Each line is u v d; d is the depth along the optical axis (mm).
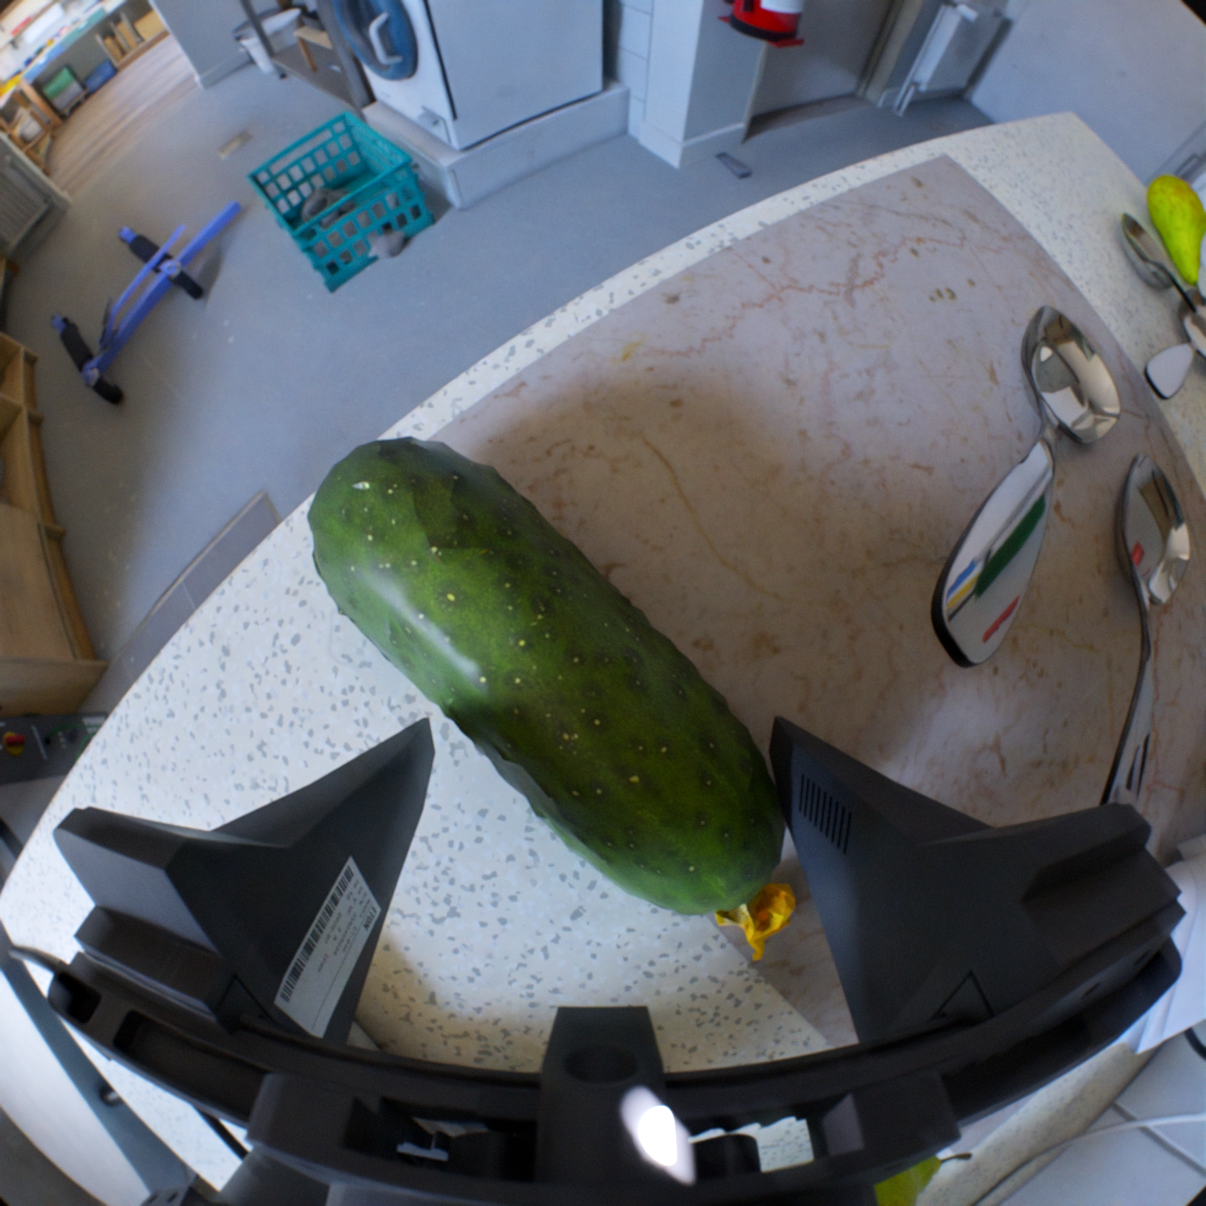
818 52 960
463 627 99
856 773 91
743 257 159
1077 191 174
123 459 1100
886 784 85
